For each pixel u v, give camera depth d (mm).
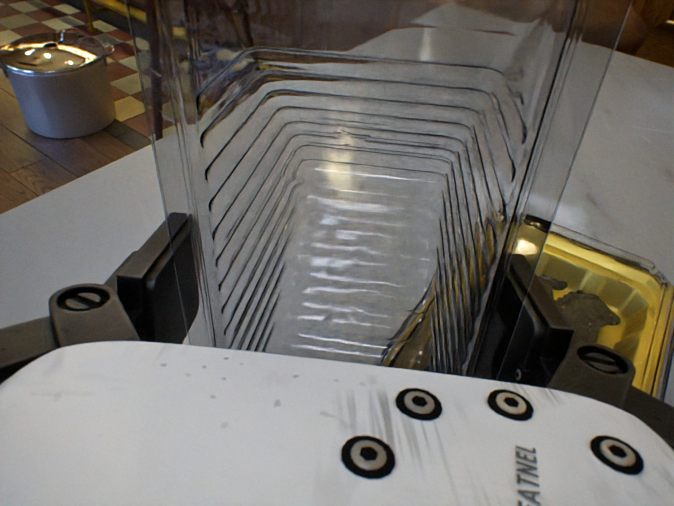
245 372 77
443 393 78
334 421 68
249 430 65
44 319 105
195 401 69
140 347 81
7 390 70
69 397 68
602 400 94
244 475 58
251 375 77
